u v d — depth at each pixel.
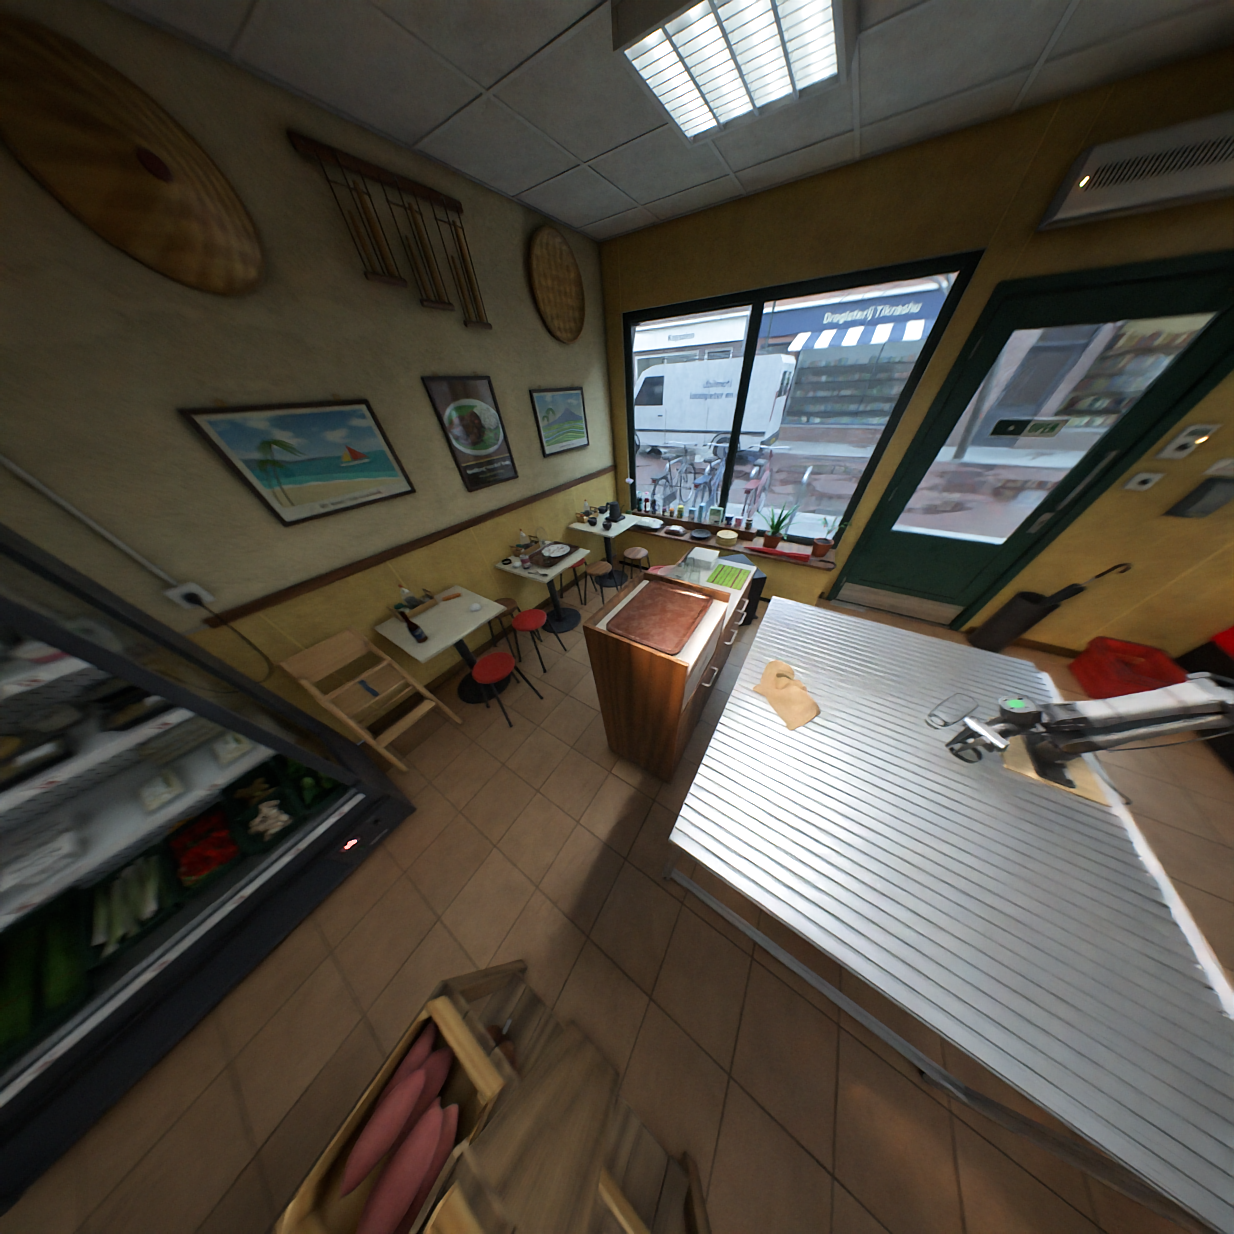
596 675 1.303
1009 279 1.503
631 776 1.725
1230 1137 0.453
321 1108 0.957
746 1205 0.818
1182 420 1.491
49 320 0.847
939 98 1.200
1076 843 0.745
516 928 1.258
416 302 1.491
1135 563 1.841
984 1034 0.531
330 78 1.004
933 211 1.499
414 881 1.393
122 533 1.041
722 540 2.827
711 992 1.105
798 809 0.818
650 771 1.716
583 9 0.857
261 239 1.081
